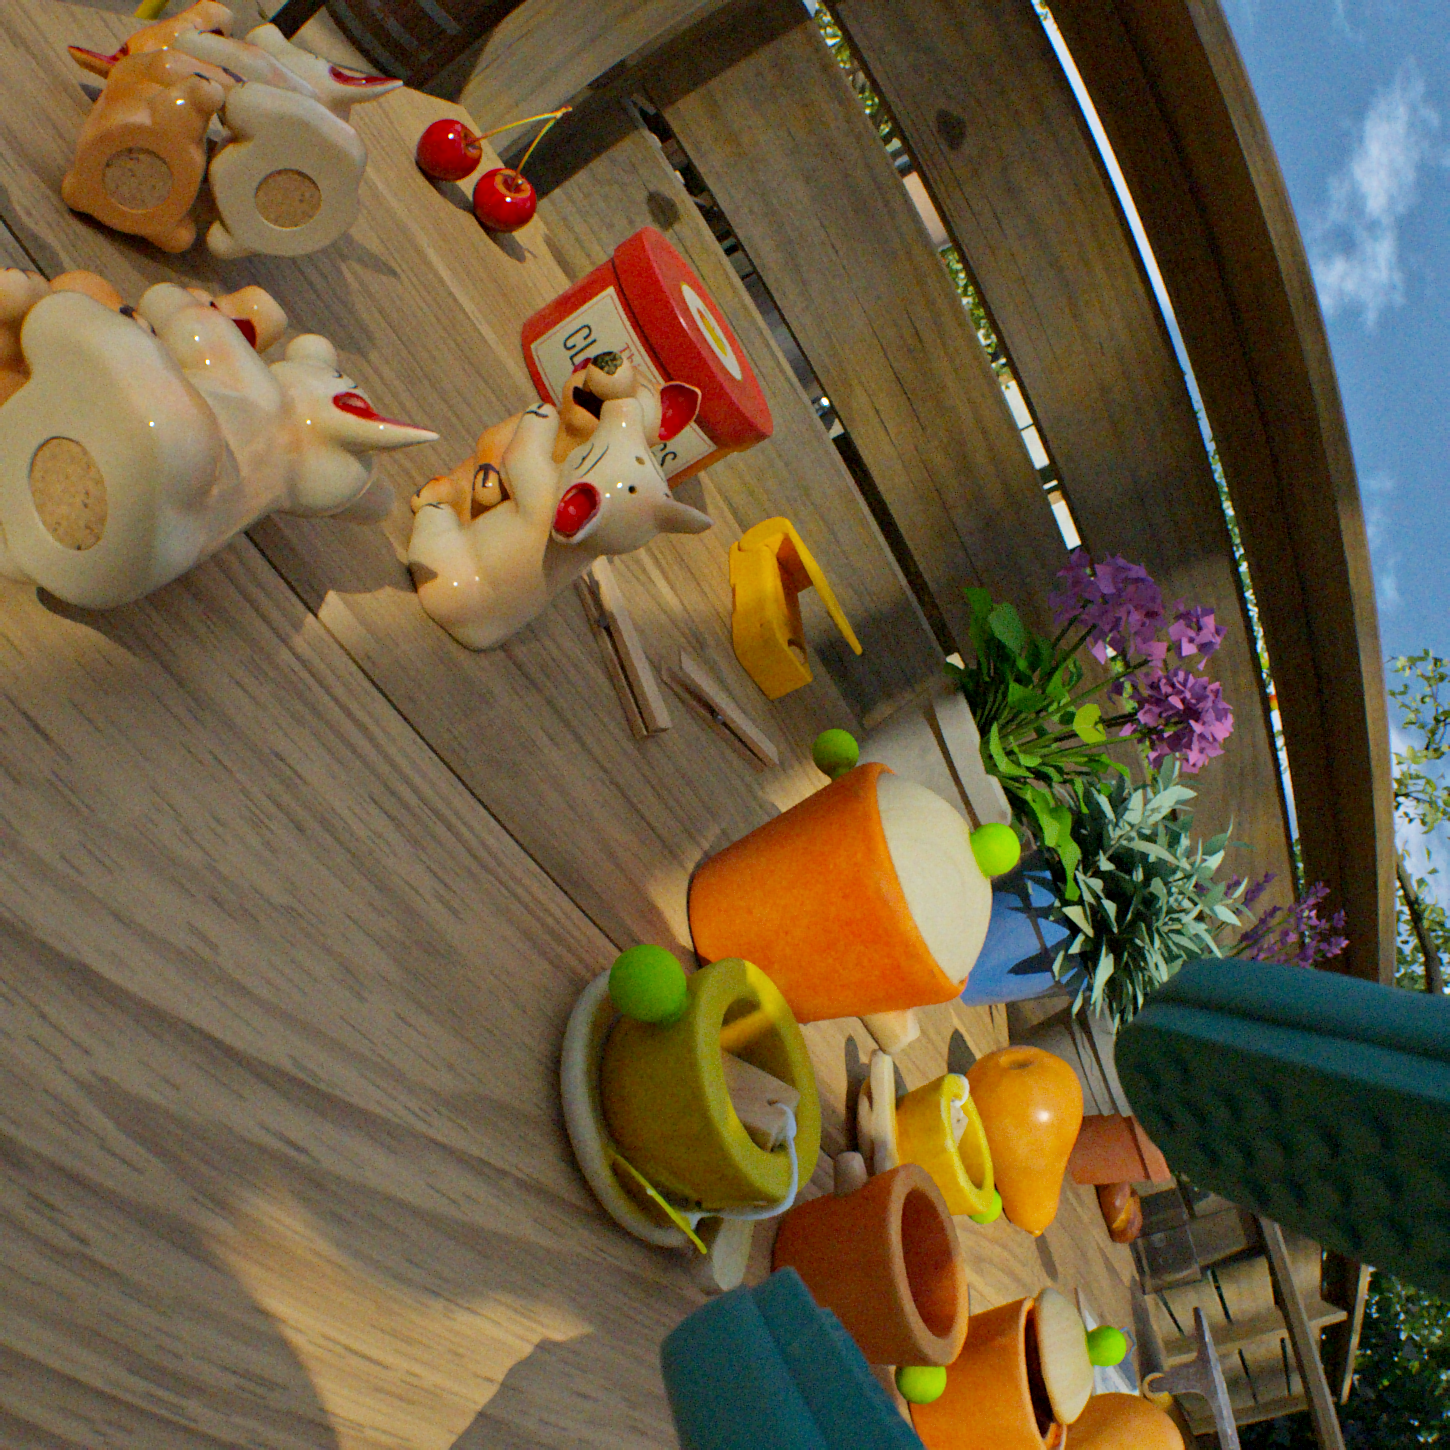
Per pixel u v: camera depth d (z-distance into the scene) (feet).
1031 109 1.303
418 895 0.487
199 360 0.305
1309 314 1.314
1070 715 1.403
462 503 0.631
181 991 0.324
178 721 0.369
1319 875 2.502
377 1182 0.379
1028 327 1.588
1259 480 1.736
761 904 0.721
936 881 0.675
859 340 1.639
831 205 1.463
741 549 1.388
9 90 0.322
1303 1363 2.814
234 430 0.297
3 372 0.235
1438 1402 10.368
